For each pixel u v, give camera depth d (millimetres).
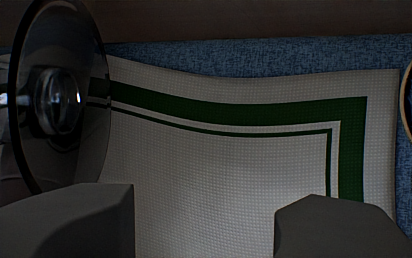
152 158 415
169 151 414
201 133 413
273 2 472
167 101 423
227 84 419
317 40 419
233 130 410
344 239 167
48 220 172
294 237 165
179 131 416
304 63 414
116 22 508
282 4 473
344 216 186
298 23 489
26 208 181
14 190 386
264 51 422
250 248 387
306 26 491
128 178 414
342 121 398
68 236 172
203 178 405
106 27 514
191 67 428
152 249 398
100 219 182
